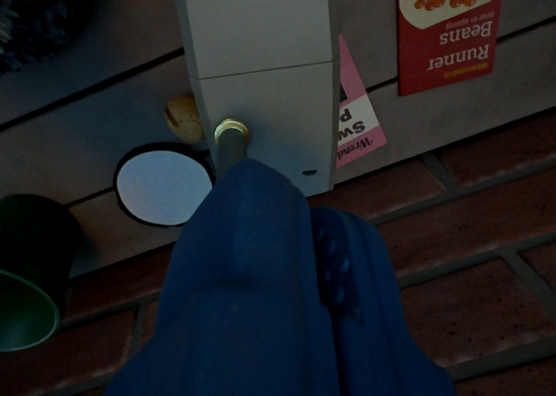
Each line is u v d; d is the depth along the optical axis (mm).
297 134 123
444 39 300
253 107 116
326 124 122
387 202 359
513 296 249
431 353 240
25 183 341
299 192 54
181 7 99
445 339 243
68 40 246
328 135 125
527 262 266
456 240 299
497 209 308
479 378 221
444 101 339
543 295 246
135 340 342
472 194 329
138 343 337
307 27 103
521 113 356
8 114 301
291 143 125
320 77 112
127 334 346
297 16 101
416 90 324
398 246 315
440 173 367
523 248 276
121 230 388
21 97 294
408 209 346
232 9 99
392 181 380
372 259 52
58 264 315
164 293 55
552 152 334
